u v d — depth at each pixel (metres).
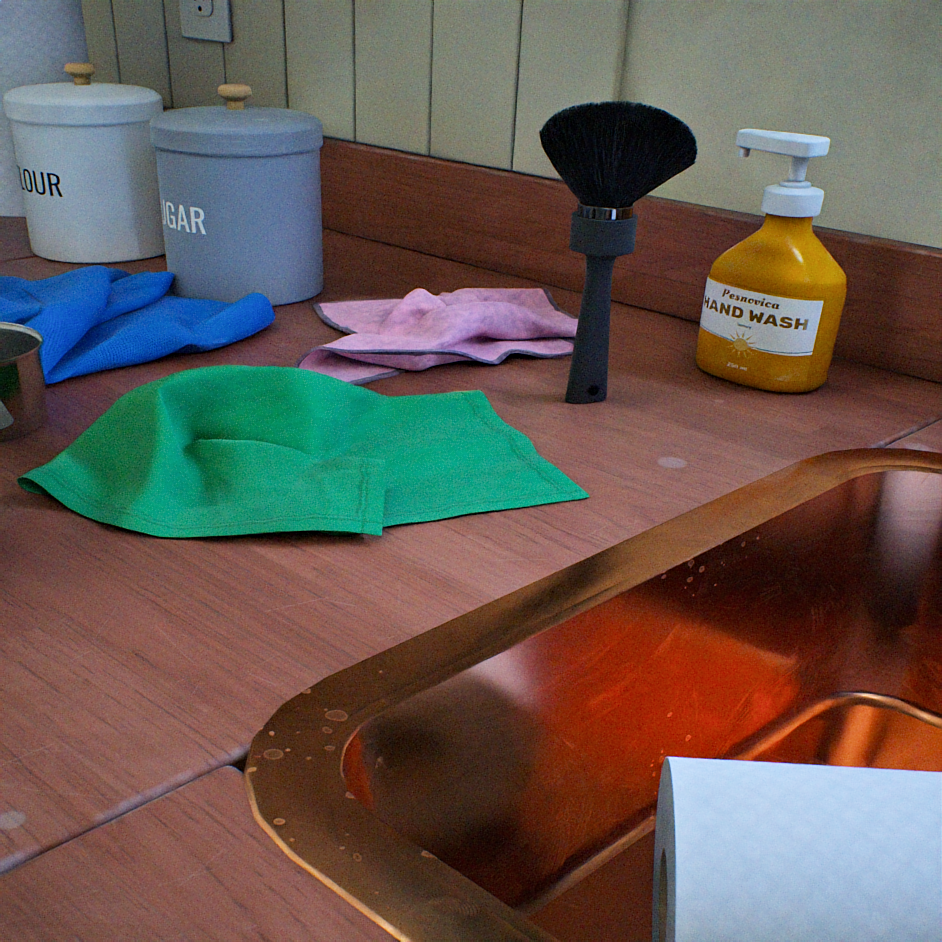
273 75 1.041
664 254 0.826
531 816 0.497
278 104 1.051
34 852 0.343
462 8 0.873
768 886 0.391
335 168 1.022
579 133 0.582
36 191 0.906
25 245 0.977
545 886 0.523
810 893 0.389
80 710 0.402
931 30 0.672
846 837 0.401
